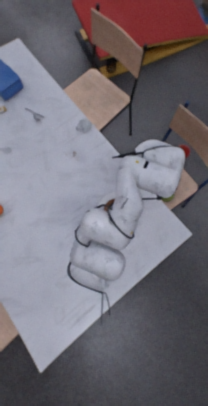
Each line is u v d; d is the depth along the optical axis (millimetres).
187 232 1032
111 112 1560
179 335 1573
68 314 919
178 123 1273
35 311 920
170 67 2275
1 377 1489
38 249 992
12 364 1506
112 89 1617
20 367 1502
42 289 945
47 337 895
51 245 999
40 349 883
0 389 1475
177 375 1511
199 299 1643
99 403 1461
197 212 1837
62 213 1044
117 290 950
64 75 2217
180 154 689
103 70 2220
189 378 1510
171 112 2122
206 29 2350
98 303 934
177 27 2241
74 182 1092
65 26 2389
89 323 912
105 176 1106
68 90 1604
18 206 1049
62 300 934
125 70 2229
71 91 1603
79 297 939
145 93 2179
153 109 2128
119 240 646
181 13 2327
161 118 2100
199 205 1856
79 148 1148
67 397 1465
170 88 2202
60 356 1520
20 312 918
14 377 1489
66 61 2267
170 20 2252
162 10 2274
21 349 1528
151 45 2111
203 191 1894
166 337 1567
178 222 1045
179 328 1585
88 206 1057
